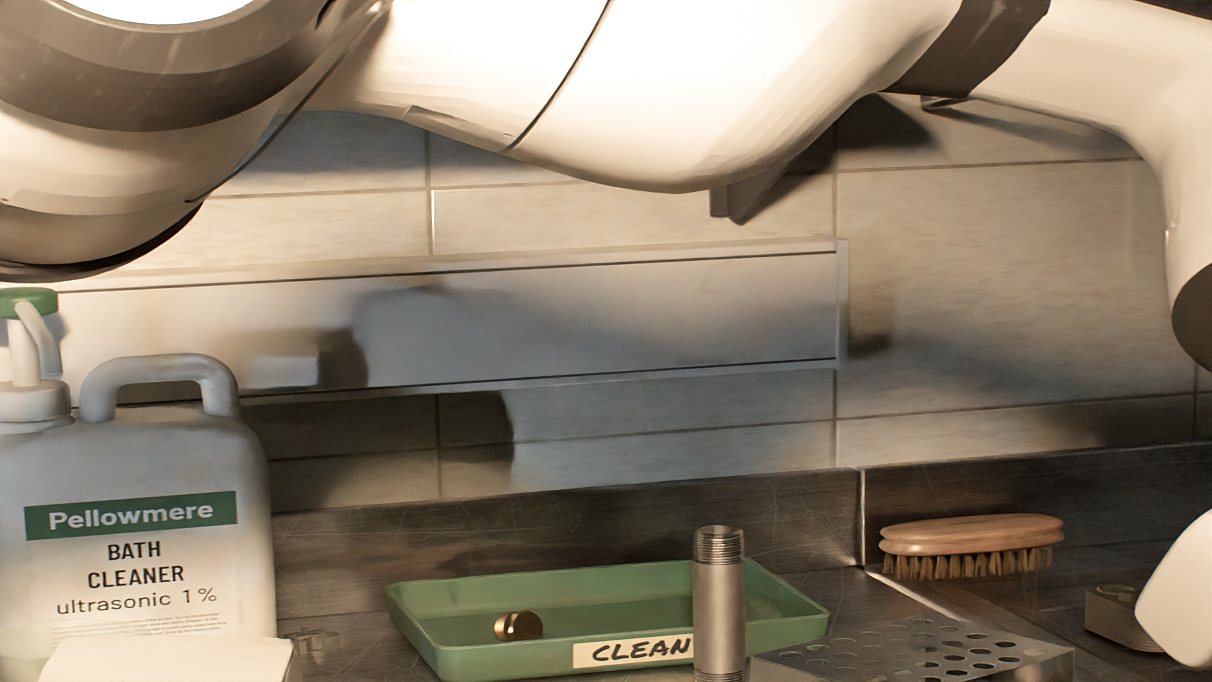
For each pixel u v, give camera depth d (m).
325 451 1.491
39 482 1.283
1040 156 1.592
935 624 1.347
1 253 0.722
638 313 1.496
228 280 1.419
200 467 1.307
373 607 1.505
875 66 0.764
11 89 0.607
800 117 0.739
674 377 1.515
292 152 1.446
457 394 1.508
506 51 0.706
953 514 1.611
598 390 1.535
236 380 1.430
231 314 1.421
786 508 1.574
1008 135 1.582
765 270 1.514
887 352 1.589
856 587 1.549
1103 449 1.636
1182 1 0.855
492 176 1.486
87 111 0.610
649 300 1.496
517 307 1.472
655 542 1.551
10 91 0.608
